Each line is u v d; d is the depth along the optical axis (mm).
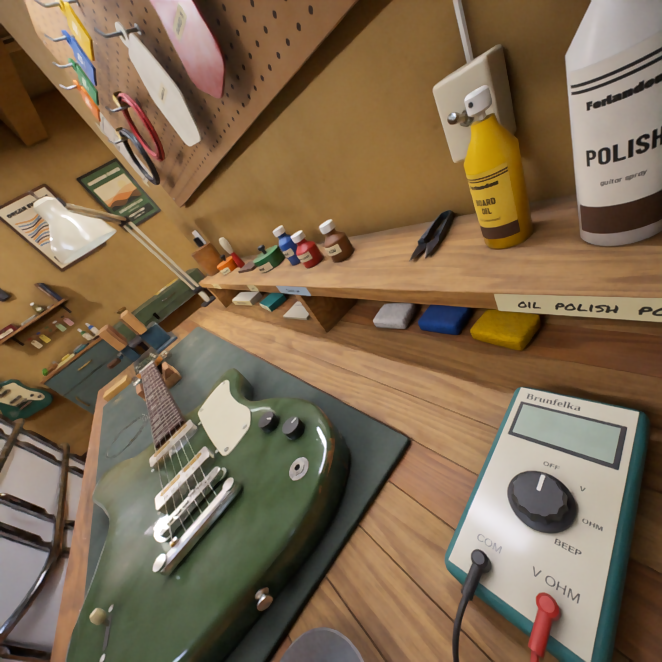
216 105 493
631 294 170
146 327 1158
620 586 158
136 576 306
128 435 692
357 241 497
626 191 178
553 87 236
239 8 341
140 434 662
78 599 396
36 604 725
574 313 200
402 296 315
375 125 358
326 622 237
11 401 2456
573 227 240
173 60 483
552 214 268
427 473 284
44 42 768
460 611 170
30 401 2521
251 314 915
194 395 669
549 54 225
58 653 348
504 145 219
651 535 185
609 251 202
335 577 258
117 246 2866
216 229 990
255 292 997
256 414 411
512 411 249
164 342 1165
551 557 175
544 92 242
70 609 390
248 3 330
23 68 2090
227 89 449
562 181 276
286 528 259
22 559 744
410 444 315
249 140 537
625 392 249
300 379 515
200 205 929
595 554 167
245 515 292
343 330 561
